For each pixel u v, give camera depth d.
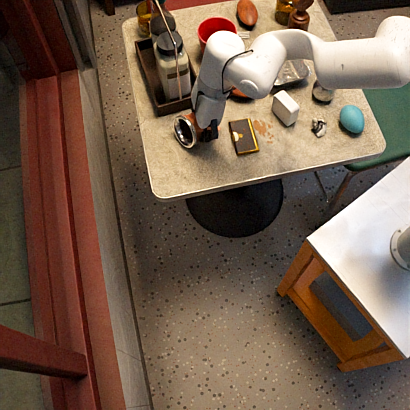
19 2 1.138
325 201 1.695
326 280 1.491
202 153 1.141
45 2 1.230
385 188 1.216
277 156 1.132
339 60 0.734
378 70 0.698
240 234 1.817
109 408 1.070
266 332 1.668
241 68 0.839
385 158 1.417
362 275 1.119
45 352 0.791
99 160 1.620
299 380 1.590
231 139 1.155
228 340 1.660
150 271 1.778
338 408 1.541
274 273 1.761
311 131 1.159
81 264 1.228
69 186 1.308
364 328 1.419
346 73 0.734
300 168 1.117
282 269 1.767
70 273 1.157
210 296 1.731
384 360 1.159
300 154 1.132
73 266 1.164
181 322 1.693
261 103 1.199
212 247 1.812
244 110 1.191
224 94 0.937
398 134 1.450
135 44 1.239
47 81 1.419
